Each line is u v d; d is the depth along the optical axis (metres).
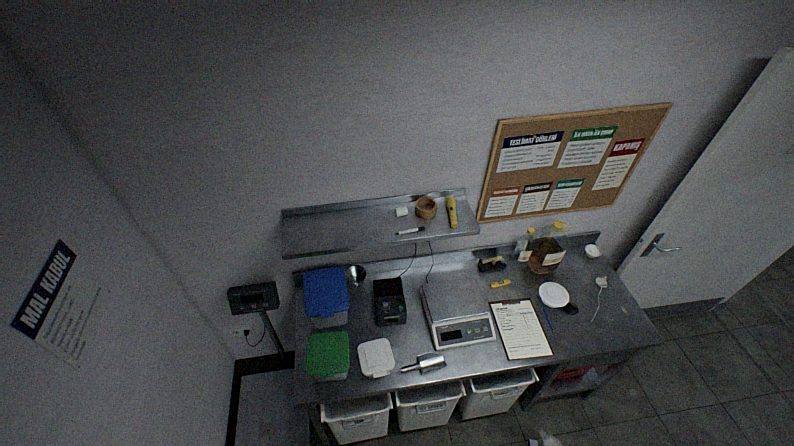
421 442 2.345
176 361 1.825
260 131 1.407
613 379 2.592
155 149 1.391
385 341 1.743
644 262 2.249
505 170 1.726
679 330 2.832
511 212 1.947
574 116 1.564
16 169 1.061
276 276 2.046
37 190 1.124
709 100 1.643
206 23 1.123
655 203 2.117
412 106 1.433
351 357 1.800
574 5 1.257
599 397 2.513
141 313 1.582
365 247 1.612
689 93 1.598
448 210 1.737
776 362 2.658
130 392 1.444
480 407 2.173
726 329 2.834
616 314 1.937
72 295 1.206
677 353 2.712
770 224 2.142
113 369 1.363
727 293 2.738
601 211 2.091
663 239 2.097
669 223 1.993
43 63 1.131
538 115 1.550
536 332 1.871
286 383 2.516
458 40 1.280
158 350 1.677
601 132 1.653
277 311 2.294
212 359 2.259
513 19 1.258
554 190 1.877
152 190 1.519
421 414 2.066
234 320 2.290
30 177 1.105
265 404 2.427
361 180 1.655
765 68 1.413
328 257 2.001
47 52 1.112
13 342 0.986
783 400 2.486
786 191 1.935
